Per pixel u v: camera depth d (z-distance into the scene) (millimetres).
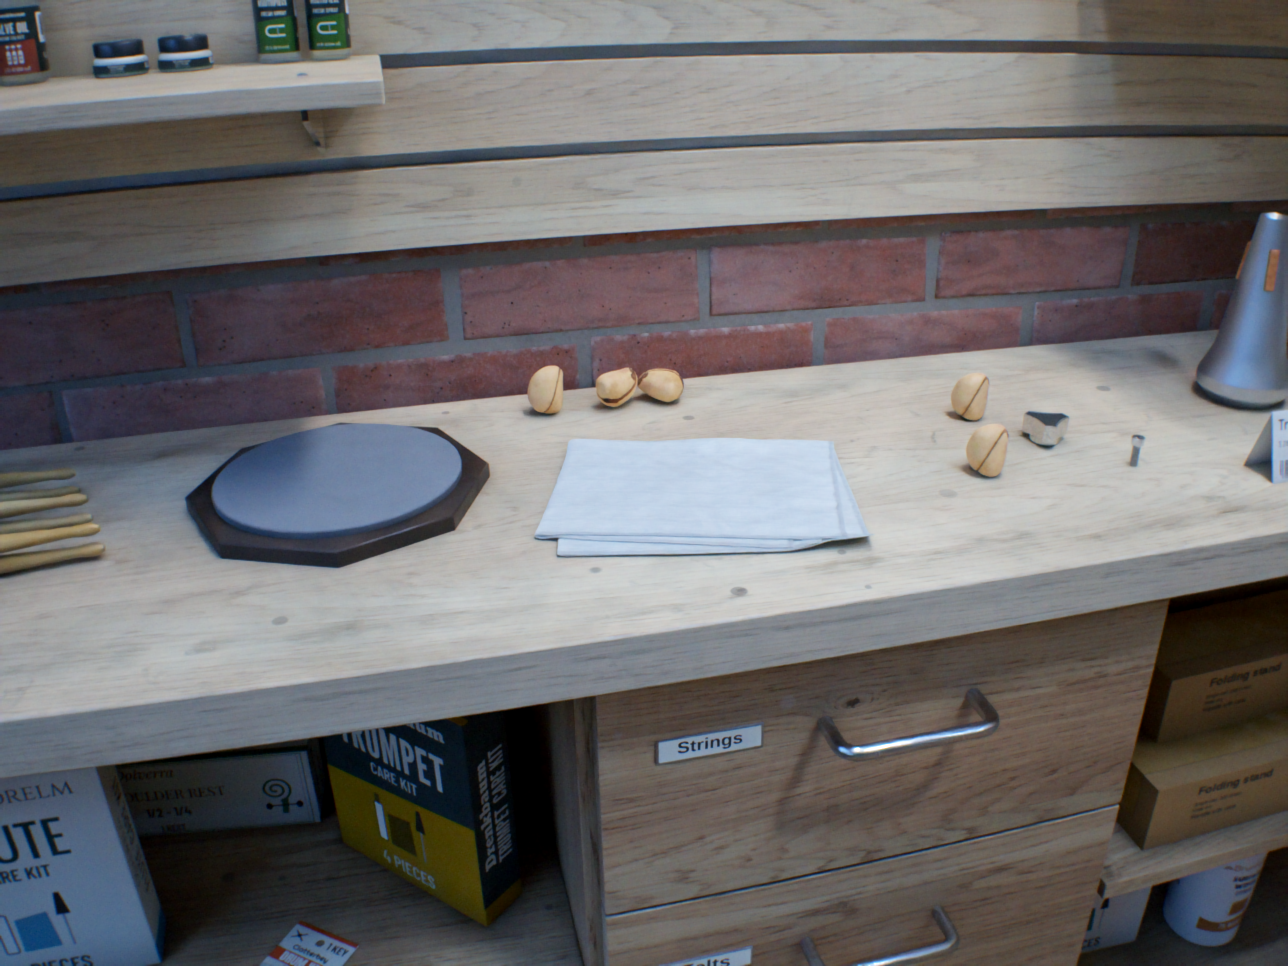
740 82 893
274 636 628
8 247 802
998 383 986
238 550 705
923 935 860
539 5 829
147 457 856
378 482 771
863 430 892
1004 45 951
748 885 783
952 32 918
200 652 613
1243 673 957
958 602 681
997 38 930
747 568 696
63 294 849
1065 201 1012
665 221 926
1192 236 1090
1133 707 809
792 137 939
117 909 798
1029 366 1026
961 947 880
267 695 587
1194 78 992
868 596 664
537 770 1049
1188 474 813
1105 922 1192
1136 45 981
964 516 756
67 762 574
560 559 708
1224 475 811
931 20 909
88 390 884
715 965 810
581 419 916
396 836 899
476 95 846
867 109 929
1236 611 1029
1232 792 936
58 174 790
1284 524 739
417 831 876
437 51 825
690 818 741
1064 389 972
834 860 795
